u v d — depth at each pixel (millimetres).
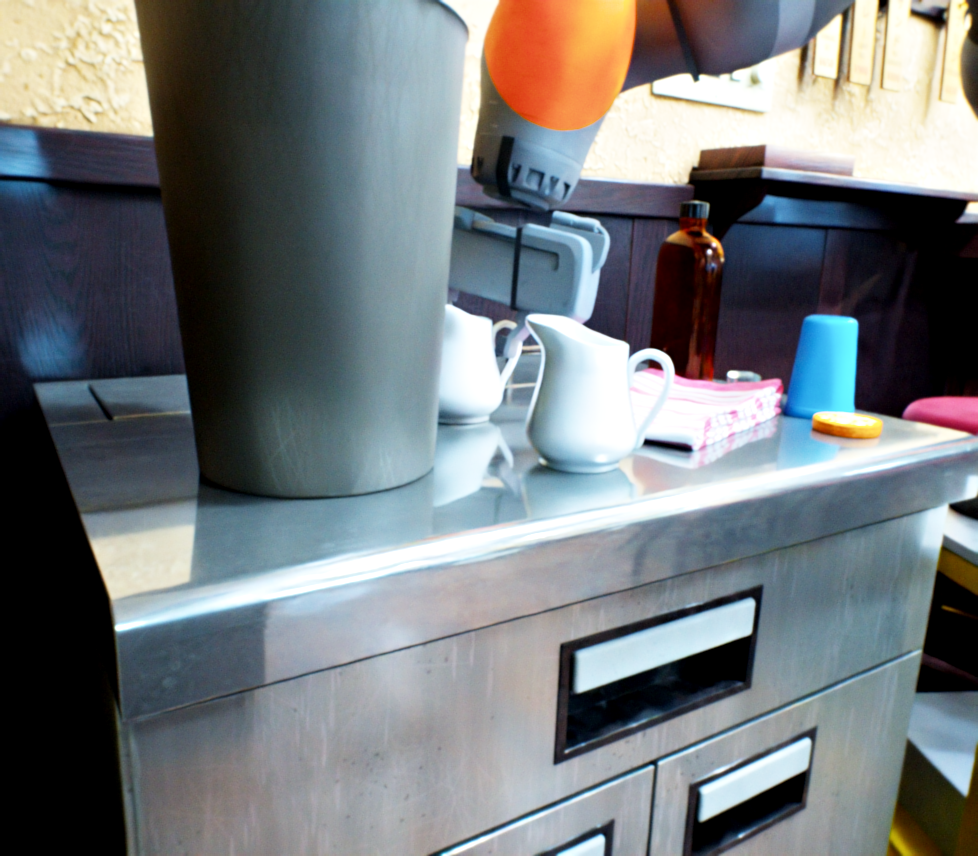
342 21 412
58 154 816
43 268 842
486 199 1091
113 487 518
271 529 455
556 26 652
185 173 446
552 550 488
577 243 690
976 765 866
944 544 921
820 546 679
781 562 654
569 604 538
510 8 667
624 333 1293
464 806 524
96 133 831
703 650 678
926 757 1055
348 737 463
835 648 727
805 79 1401
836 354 783
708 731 650
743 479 588
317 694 446
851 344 786
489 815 538
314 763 455
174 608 372
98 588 403
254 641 395
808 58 1394
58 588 777
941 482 721
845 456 662
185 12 408
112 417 702
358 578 420
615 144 1212
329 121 427
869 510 668
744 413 745
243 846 442
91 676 507
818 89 1424
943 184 1695
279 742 440
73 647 652
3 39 788
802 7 682
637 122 1225
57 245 844
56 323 859
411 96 454
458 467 590
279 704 435
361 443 505
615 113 1200
